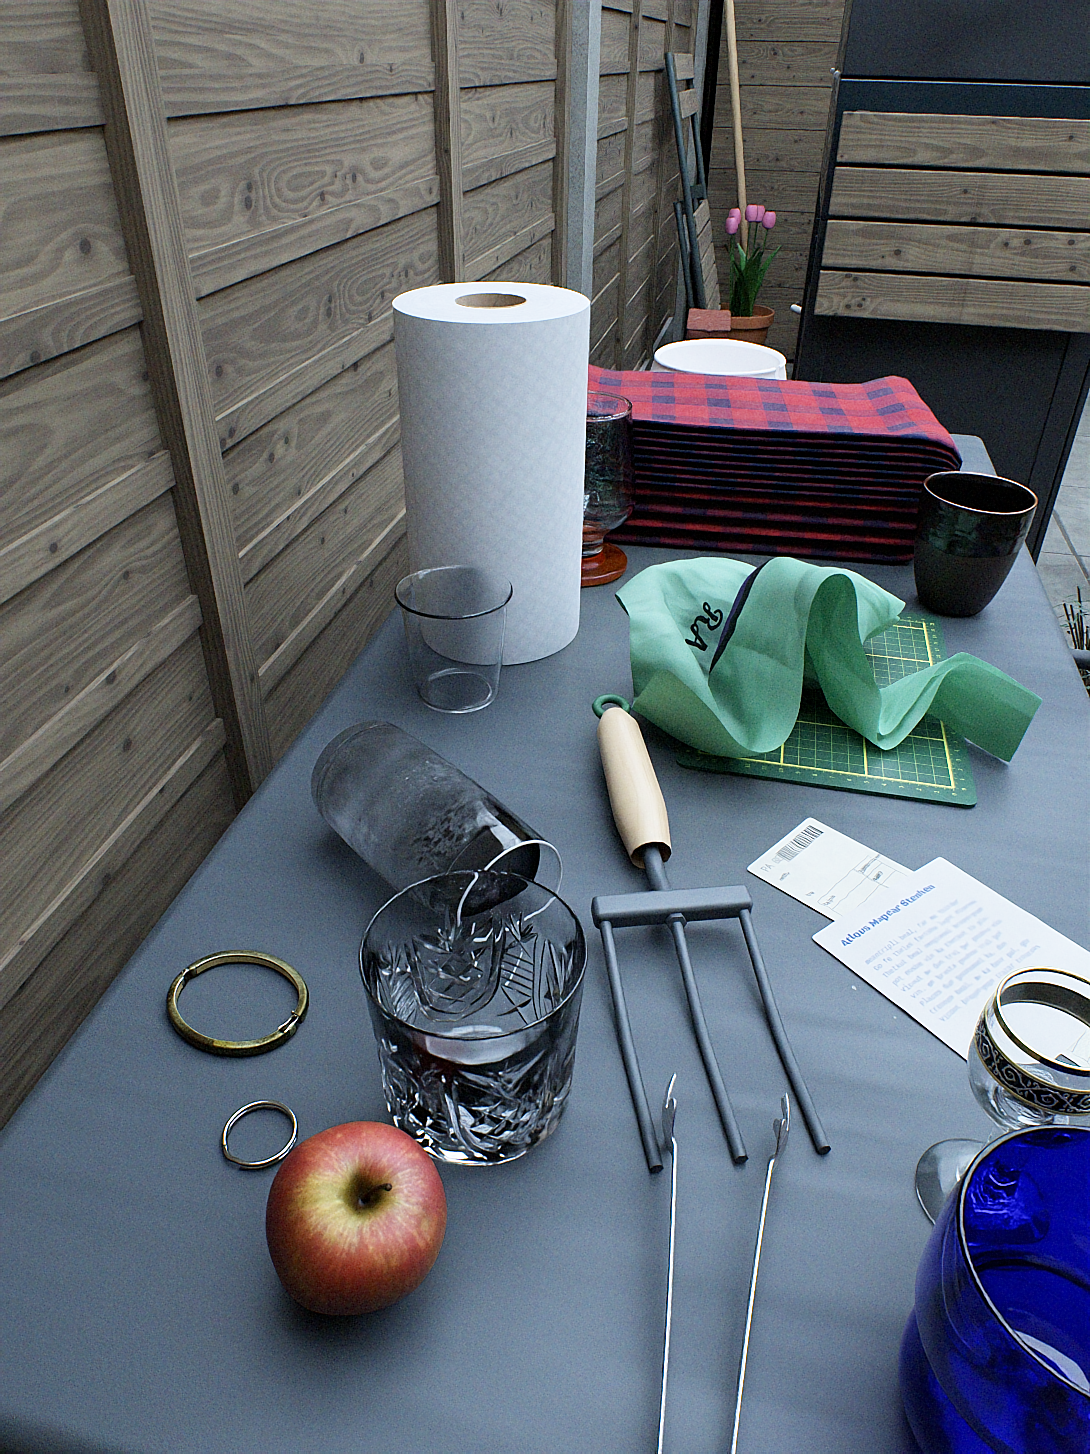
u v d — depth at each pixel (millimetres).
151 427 641
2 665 539
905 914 506
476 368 594
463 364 594
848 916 505
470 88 1144
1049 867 538
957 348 1659
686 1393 325
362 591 1038
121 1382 326
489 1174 390
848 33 1457
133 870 691
